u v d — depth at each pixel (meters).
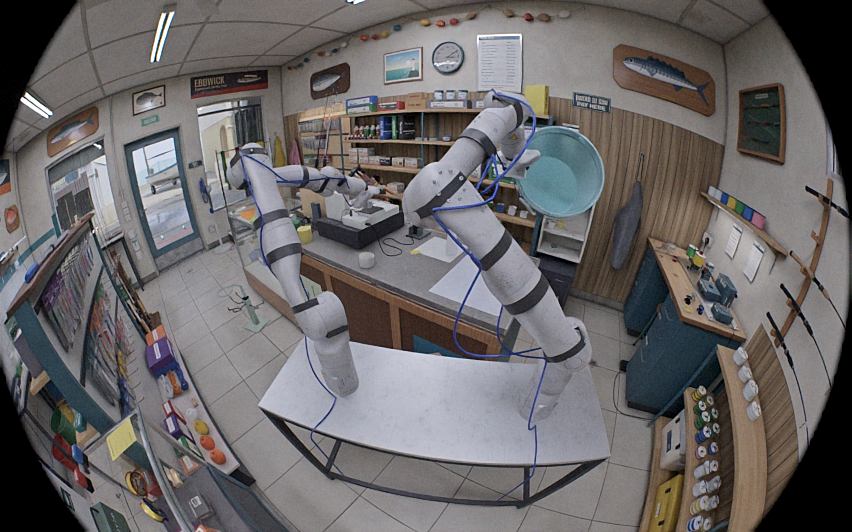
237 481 0.752
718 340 0.775
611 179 1.834
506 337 0.972
